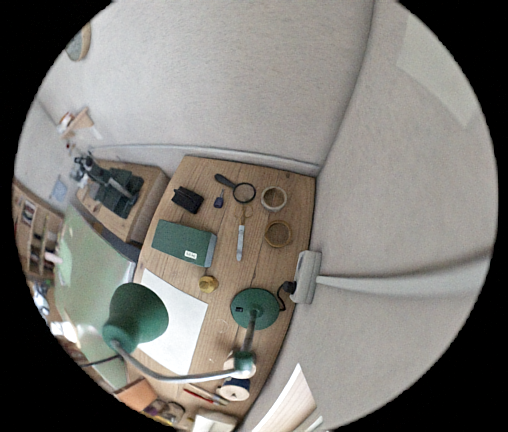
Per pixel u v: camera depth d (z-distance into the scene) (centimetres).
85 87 23.1
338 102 28.6
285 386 13.8
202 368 26.5
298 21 13.3
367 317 9.8
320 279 26.1
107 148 79.1
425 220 6.8
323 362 11.2
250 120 42.7
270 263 44.9
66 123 29.2
